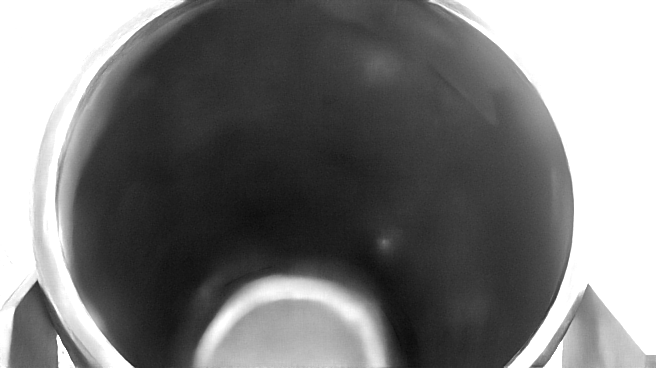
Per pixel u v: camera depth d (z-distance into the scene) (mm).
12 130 260
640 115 291
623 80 297
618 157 282
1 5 280
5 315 125
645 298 137
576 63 297
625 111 291
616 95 294
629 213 273
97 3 285
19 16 279
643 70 300
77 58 274
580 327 147
